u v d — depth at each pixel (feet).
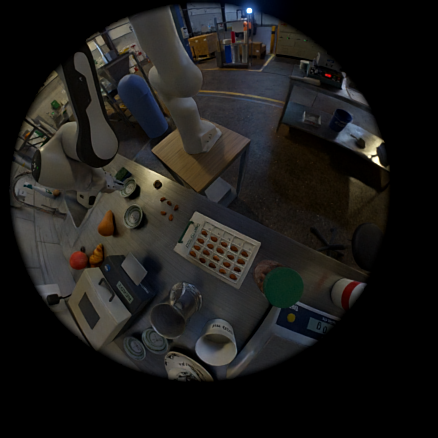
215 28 30.795
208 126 1.745
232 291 0.926
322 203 3.421
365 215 2.724
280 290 0.550
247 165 4.687
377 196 2.732
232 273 0.970
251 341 0.645
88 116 0.517
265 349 0.510
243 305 0.853
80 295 0.734
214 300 0.924
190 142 1.758
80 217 2.036
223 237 1.116
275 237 1.024
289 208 3.691
